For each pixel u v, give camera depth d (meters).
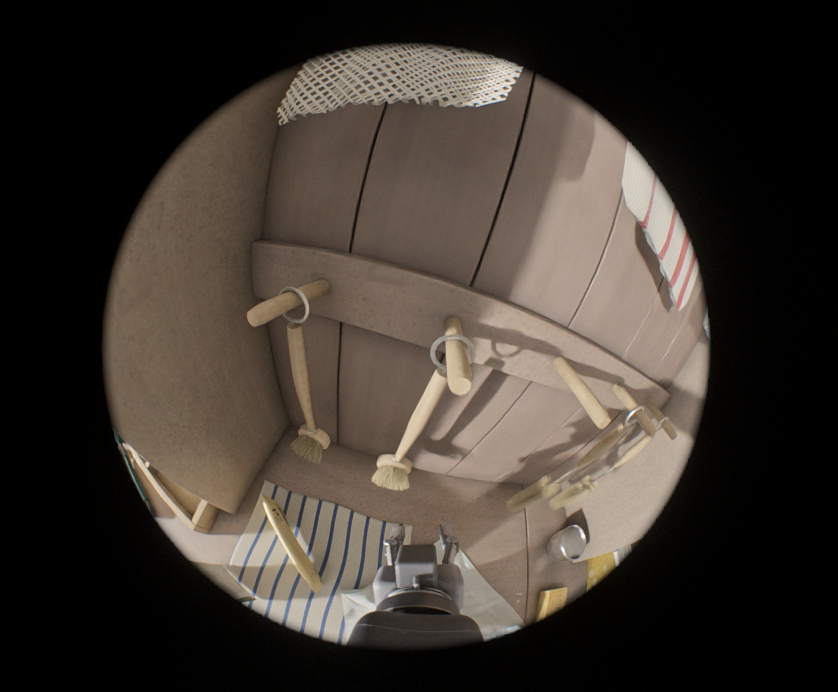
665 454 0.121
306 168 0.126
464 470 0.340
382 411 0.276
